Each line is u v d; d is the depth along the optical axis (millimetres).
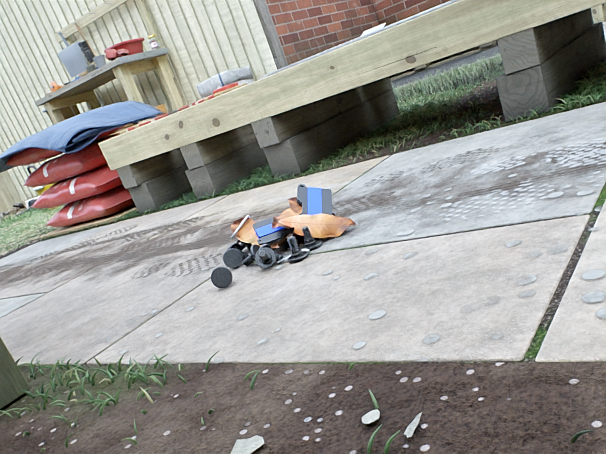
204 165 1839
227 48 4031
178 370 626
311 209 925
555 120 1161
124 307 953
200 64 4207
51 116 4550
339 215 1026
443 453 359
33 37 4959
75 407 631
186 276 1005
